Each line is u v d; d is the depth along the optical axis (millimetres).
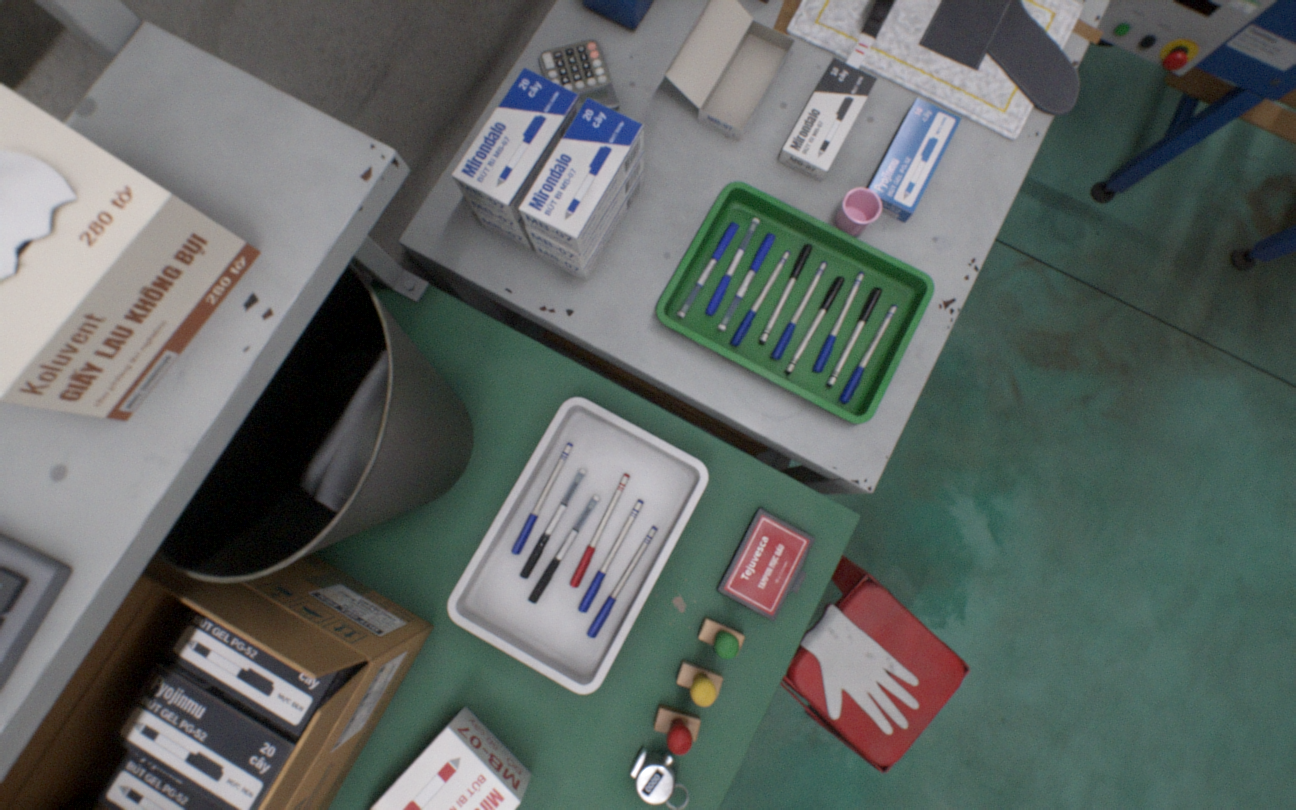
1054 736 1433
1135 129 1696
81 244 281
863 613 1043
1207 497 1529
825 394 765
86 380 301
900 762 1421
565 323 782
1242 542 1511
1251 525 1518
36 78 394
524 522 736
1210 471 1540
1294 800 1415
